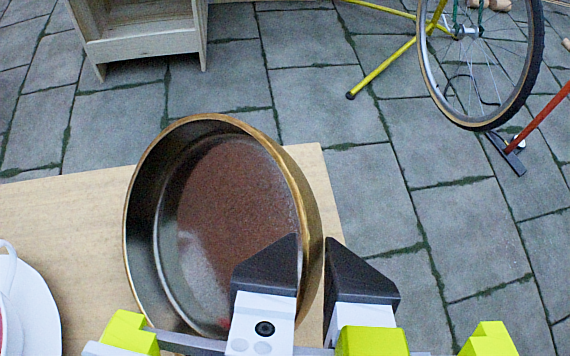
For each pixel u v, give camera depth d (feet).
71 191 0.972
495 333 0.385
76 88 4.589
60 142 4.139
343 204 4.092
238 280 0.421
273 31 5.440
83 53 4.944
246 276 0.431
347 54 5.324
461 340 3.414
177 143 0.786
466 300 3.642
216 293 0.745
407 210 4.127
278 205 0.678
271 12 5.690
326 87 4.937
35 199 0.945
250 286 0.419
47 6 5.570
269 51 5.197
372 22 5.820
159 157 0.797
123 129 4.316
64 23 5.309
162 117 4.450
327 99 4.829
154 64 4.906
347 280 0.453
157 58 4.970
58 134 4.195
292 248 0.542
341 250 0.558
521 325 3.515
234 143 0.745
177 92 4.675
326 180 1.070
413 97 5.055
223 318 0.731
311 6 5.876
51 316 0.748
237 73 4.923
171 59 4.974
